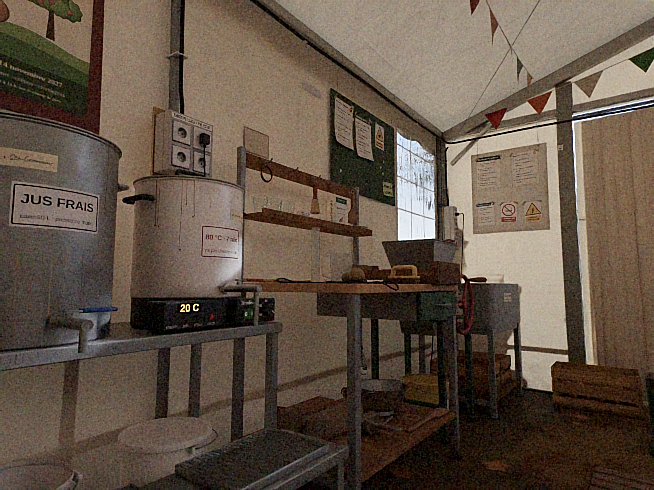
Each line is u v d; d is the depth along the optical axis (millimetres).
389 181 3266
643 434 2550
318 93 2611
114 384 1530
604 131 3415
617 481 1938
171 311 1103
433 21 2682
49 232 896
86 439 1447
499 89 3686
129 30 1647
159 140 1594
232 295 1305
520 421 2729
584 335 3395
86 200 963
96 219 988
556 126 3637
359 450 1419
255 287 1176
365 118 3017
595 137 3446
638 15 3220
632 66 3372
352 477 1401
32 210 879
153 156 1608
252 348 2057
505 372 3211
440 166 4084
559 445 2340
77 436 1427
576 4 2895
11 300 849
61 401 1393
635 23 3311
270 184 2222
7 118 872
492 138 3943
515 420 2746
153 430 1317
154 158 1605
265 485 997
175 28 1738
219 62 1990
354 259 2575
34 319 869
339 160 2722
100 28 1534
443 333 2371
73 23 1461
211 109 1936
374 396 2034
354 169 2864
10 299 848
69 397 1409
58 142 919
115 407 1529
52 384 1373
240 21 2115
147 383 1627
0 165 860
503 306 3011
